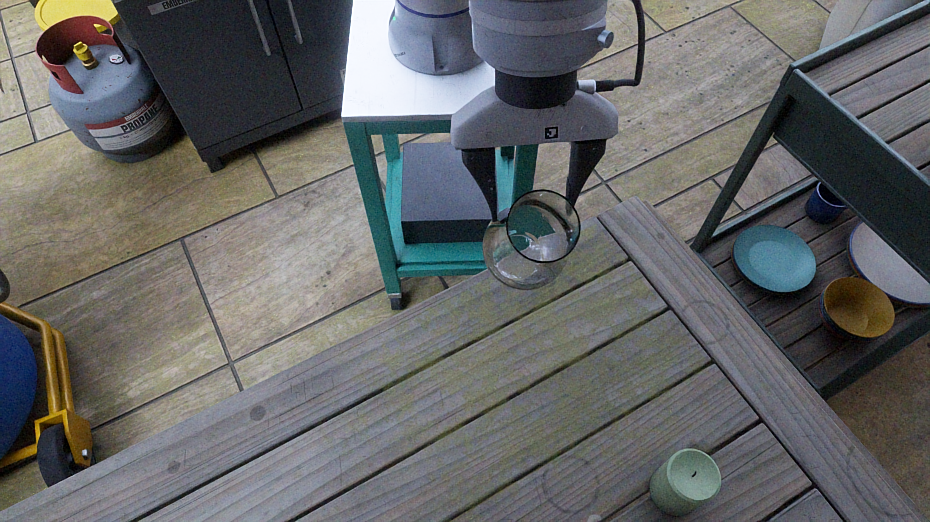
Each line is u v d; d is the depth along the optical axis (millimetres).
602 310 911
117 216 1899
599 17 425
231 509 775
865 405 1596
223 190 1947
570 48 424
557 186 1951
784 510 773
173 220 1891
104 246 1845
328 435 821
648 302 917
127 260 1823
